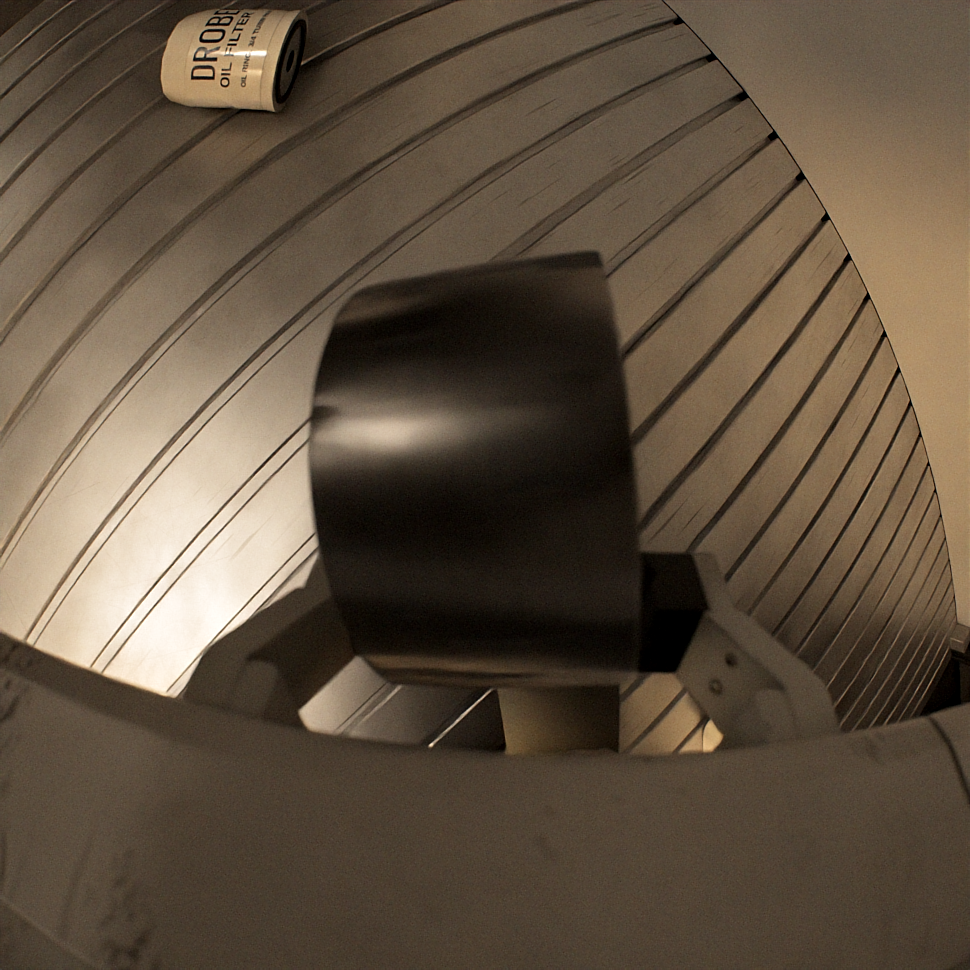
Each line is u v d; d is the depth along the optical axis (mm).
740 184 391
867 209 383
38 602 259
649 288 371
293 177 284
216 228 274
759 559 438
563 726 150
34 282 234
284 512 311
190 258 272
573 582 56
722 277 392
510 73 316
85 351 256
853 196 386
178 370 280
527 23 324
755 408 416
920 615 586
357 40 285
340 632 86
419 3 285
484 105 326
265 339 295
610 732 148
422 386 58
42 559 259
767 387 419
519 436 55
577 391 54
